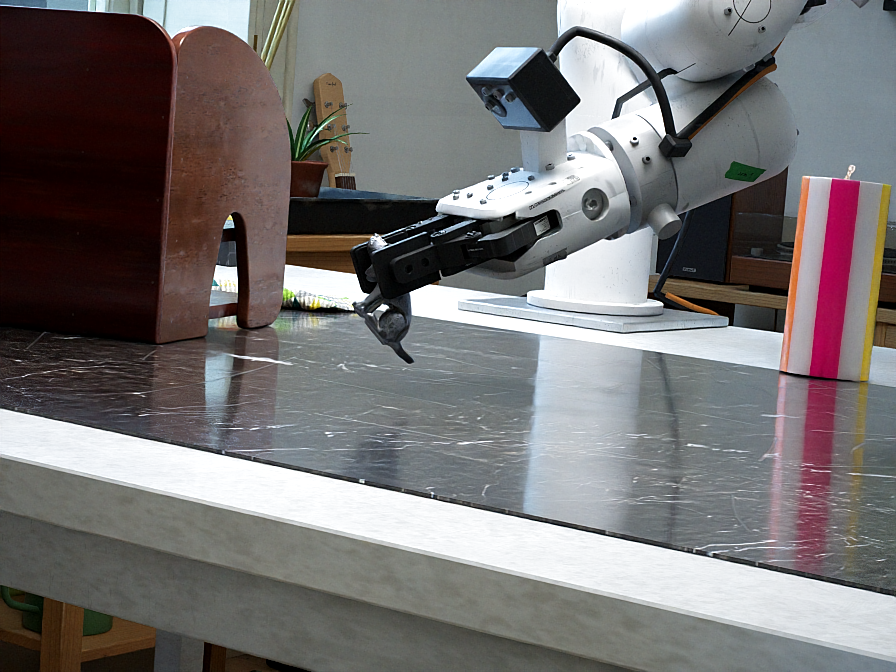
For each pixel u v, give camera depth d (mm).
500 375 1579
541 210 1434
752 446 1325
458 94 4404
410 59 4267
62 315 1621
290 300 1931
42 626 3030
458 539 987
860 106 4286
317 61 4047
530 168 1484
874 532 1070
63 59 1606
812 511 1115
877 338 3832
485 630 938
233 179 1695
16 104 1621
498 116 1496
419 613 959
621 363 1714
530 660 937
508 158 4568
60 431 1200
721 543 1012
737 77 1531
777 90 1522
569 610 912
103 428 1216
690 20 1464
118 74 1593
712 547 1001
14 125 1623
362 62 4151
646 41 1524
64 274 1618
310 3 4012
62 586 1106
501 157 4548
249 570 1017
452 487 1105
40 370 1420
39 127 1616
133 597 1077
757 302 3948
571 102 1453
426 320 1932
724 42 1459
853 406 1556
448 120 4388
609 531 1021
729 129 1500
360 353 1648
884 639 855
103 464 1108
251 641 1031
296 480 1104
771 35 1467
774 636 855
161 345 1603
